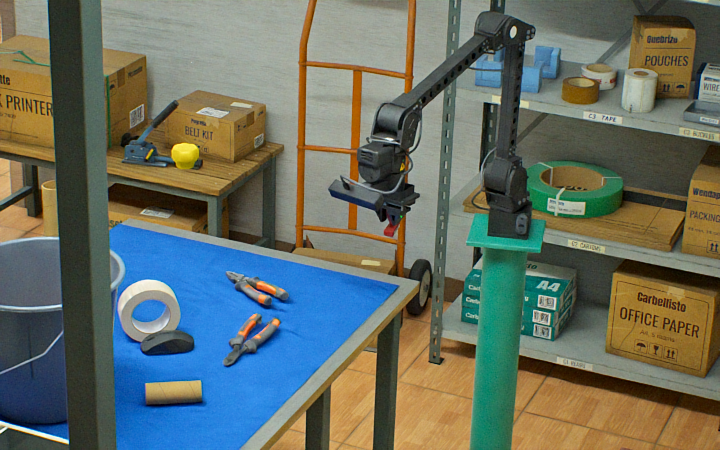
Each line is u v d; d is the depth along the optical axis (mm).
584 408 4748
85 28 1983
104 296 2156
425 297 5290
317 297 3479
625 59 4809
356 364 4948
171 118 5266
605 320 4994
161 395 3018
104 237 2125
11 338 2839
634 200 4794
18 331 2829
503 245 3783
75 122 2031
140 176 5114
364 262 5055
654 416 4719
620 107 4475
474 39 3509
